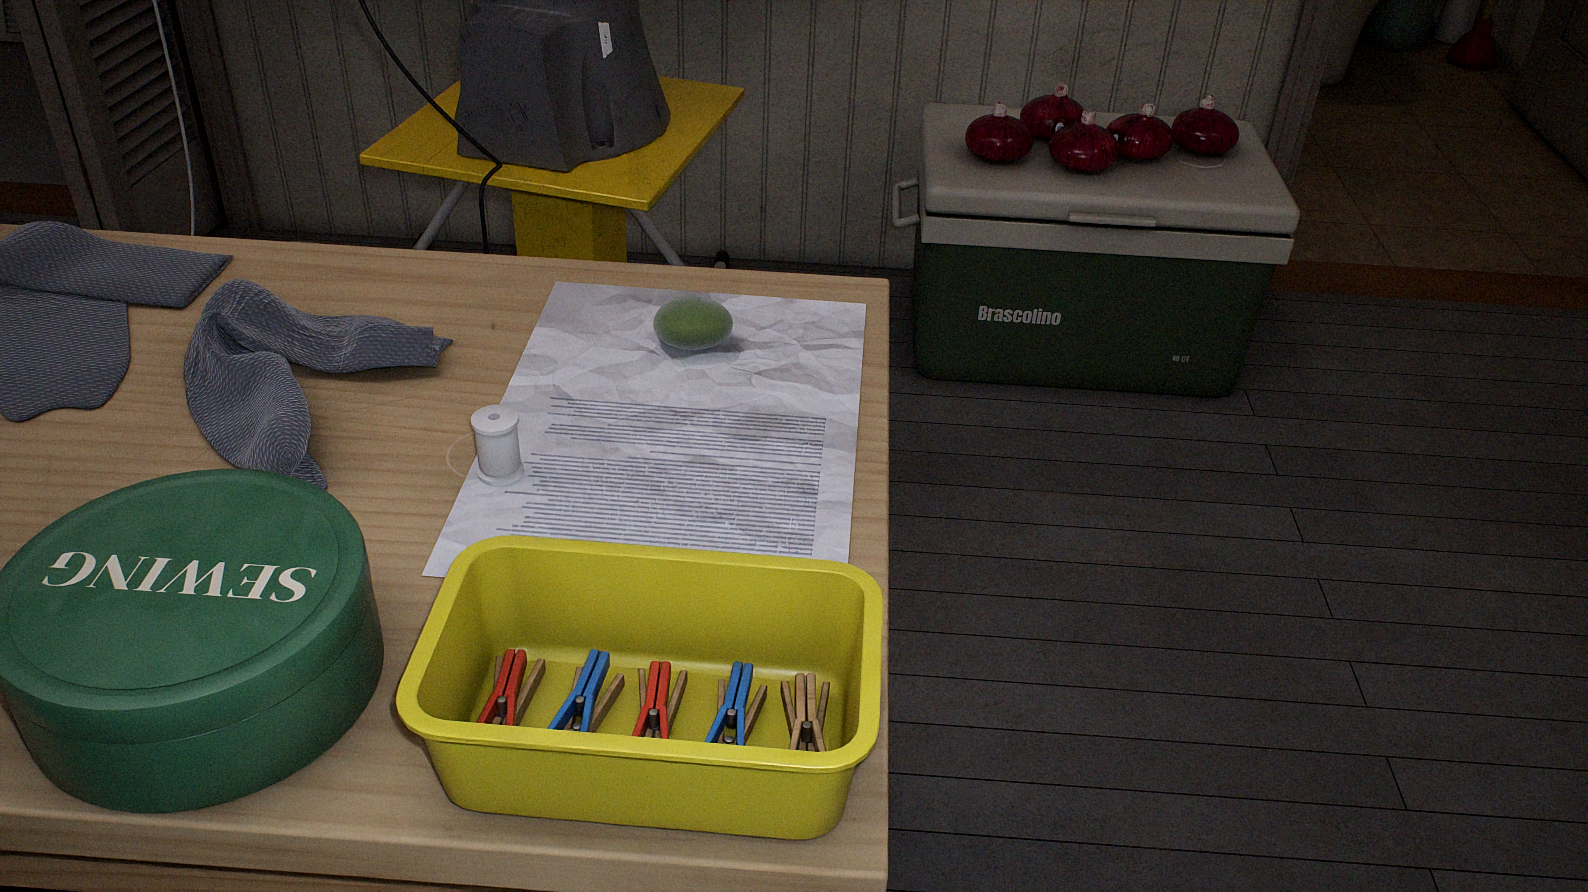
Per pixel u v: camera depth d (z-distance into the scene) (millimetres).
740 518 791
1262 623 1896
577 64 1379
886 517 799
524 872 608
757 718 662
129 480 800
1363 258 2814
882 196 2614
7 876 680
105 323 934
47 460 813
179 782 595
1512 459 2243
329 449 832
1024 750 1691
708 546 769
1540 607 1945
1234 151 2301
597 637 686
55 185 2867
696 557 657
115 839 612
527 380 901
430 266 1024
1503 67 3796
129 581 628
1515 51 3780
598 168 1409
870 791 632
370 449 834
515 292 997
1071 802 1627
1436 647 1870
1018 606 1906
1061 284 2235
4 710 653
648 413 875
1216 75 2431
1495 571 2007
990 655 1825
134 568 635
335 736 640
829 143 2555
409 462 825
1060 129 2209
